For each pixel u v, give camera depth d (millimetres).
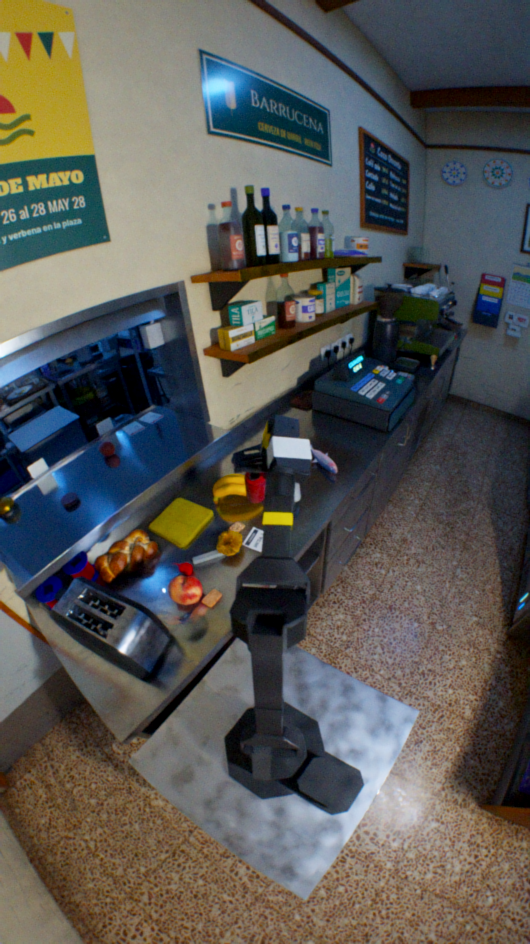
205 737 564
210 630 800
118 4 273
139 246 768
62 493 1021
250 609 381
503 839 688
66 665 713
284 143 926
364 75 984
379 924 535
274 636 359
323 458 1271
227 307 1147
